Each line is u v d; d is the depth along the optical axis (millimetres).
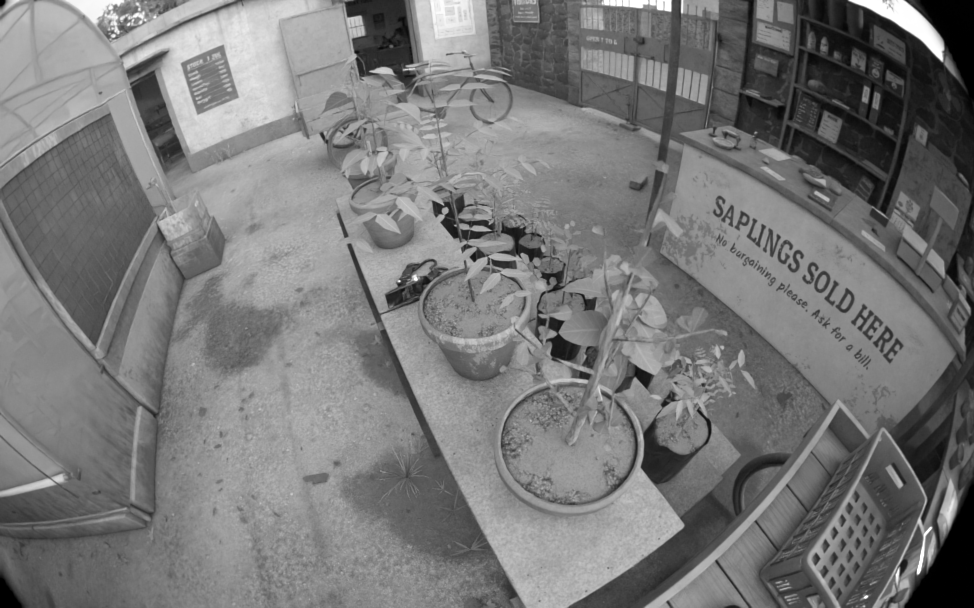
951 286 566
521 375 723
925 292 660
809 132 1956
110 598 765
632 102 3956
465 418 666
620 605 923
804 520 440
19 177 767
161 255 2375
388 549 1192
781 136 2226
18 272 790
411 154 4008
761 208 1457
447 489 1369
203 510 1279
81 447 943
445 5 5246
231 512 1288
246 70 4618
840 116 1758
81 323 1206
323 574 1110
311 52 4789
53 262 1052
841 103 1523
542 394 504
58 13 737
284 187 3826
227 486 1385
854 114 1457
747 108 2683
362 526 1266
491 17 5686
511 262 1184
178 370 1946
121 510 1031
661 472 683
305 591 1046
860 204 1141
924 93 732
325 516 1299
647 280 685
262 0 3996
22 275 819
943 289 628
